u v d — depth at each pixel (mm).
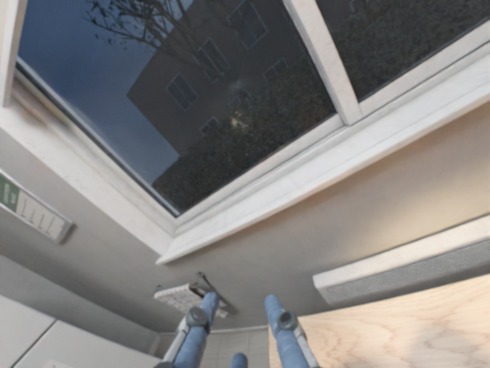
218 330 1078
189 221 656
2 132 378
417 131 248
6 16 272
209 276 638
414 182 328
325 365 262
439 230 393
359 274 433
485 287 209
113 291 925
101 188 531
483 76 232
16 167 444
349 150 343
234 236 482
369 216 392
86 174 509
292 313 88
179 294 619
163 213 661
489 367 161
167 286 753
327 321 316
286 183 422
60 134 471
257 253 516
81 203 494
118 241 587
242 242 493
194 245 485
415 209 365
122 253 634
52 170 431
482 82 224
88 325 1083
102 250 648
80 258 731
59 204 515
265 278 599
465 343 185
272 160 485
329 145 404
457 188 323
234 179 537
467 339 187
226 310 836
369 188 350
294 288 623
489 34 251
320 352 282
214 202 596
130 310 1112
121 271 736
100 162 543
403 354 215
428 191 336
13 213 577
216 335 1117
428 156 295
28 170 444
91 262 735
